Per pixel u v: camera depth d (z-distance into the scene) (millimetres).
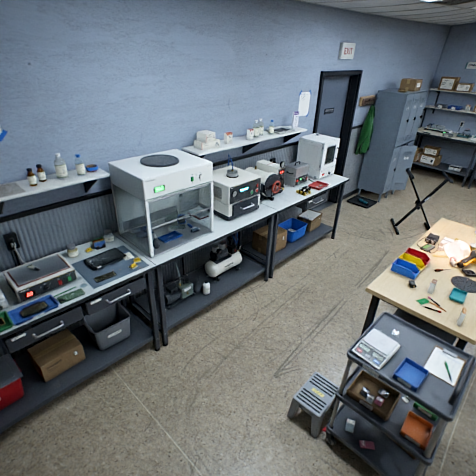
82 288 2262
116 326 2703
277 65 3657
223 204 3134
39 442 2271
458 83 6682
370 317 2762
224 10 2942
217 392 2626
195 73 2968
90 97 2423
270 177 3506
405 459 2109
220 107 3307
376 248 4612
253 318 3343
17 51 2051
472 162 6591
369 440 2191
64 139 2403
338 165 5593
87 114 2452
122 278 2372
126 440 2282
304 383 2725
